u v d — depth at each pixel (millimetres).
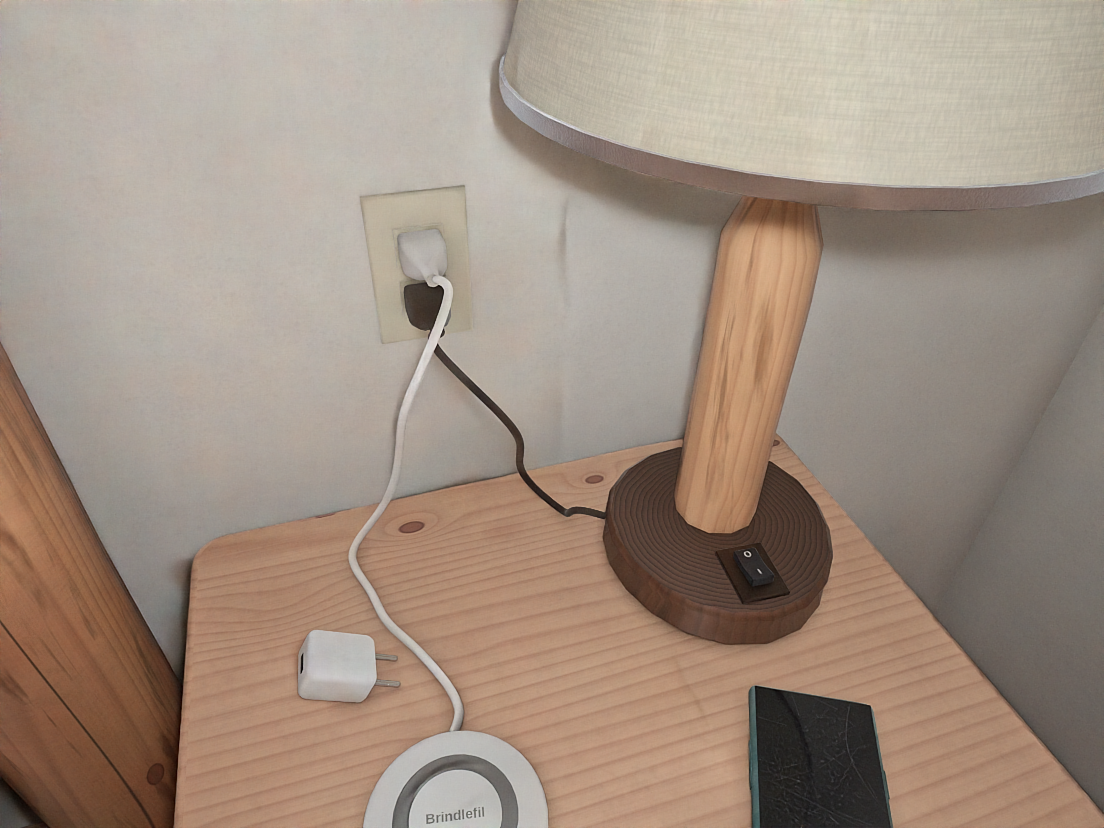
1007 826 412
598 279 585
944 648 500
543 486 617
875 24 230
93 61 402
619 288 596
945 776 433
